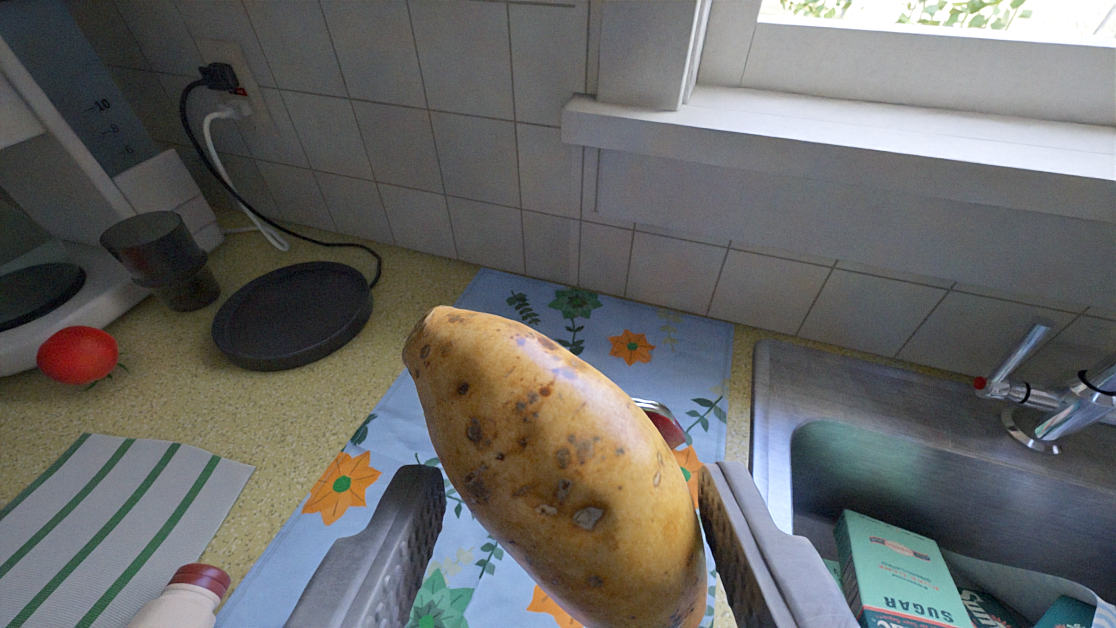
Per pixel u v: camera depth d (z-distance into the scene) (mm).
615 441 99
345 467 421
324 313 551
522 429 99
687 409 469
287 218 723
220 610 338
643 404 364
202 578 323
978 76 387
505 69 444
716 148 387
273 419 460
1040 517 449
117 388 488
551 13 398
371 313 571
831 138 363
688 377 499
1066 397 399
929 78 399
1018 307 433
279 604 341
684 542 101
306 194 668
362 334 547
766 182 424
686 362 515
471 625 332
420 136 531
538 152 494
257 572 357
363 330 552
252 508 395
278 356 495
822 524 558
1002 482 437
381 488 407
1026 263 396
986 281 417
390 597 88
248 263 650
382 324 560
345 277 602
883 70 406
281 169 650
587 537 94
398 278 625
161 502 397
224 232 699
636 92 407
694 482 411
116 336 544
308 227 718
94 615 336
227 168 689
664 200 471
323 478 414
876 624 382
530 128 478
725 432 449
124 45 591
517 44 425
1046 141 359
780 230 451
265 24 500
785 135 367
